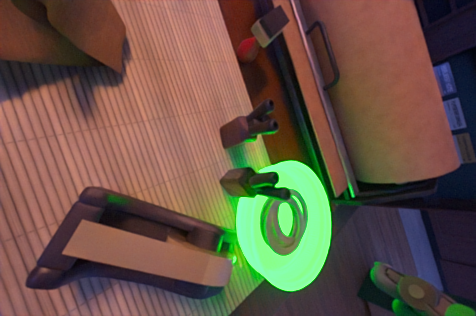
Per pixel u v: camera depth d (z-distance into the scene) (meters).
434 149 0.239
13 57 0.122
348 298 1.909
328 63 0.292
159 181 0.183
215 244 0.148
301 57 0.287
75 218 0.103
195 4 0.243
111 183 0.160
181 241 0.141
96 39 0.149
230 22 0.280
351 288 1.969
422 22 1.160
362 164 0.295
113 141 0.166
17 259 0.124
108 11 0.154
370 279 2.127
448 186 1.288
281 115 0.315
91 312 0.140
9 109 0.132
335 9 0.259
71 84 0.155
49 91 0.146
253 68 0.294
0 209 0.123
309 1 0.287
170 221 0.150
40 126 0.140
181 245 0.130
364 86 0.259
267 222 0.222
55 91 0.148
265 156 0.273
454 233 3.592
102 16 0.150
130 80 0.182
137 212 0.141
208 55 0.242
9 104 0.133
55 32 0.136
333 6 0.259
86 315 0.138
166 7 0.218
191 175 0.203
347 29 0.255
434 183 0.275
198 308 0.185
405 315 0.128
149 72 0.194
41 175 0.136
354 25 0.249
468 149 1.158
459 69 1.103
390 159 0.260
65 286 0.134
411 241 3.314
